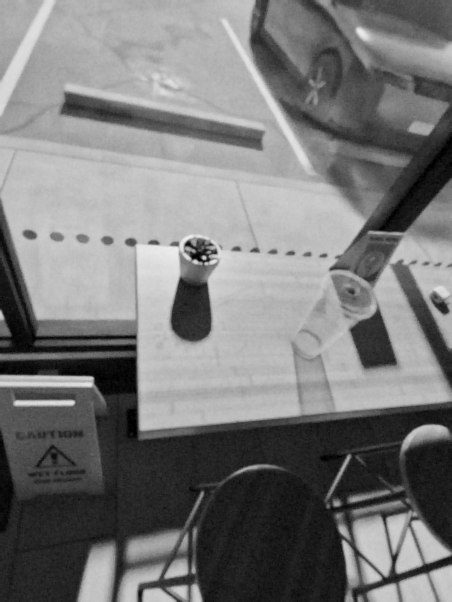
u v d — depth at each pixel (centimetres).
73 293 168.4
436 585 130.2
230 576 62.7
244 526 68.3
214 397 54.7
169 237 212.7
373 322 76.0
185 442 138.4
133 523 117.0
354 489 144.9
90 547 110.1
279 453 145.9
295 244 243.6
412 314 81.4
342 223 279.2
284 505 72.7
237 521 68.5
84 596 102.7
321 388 61.2
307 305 73.7
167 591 91.1
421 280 91.6
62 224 195.4
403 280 89.3
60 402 83.3
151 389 52.7
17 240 179.6
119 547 112.0
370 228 103.1
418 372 70.1
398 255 271.4
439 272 96.5
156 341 58.2
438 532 78.2
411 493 82.6
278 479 75.9
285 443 149.3
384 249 75.4
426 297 87.3
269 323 67.6
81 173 229.0
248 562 64.8
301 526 71.1
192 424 51.0
